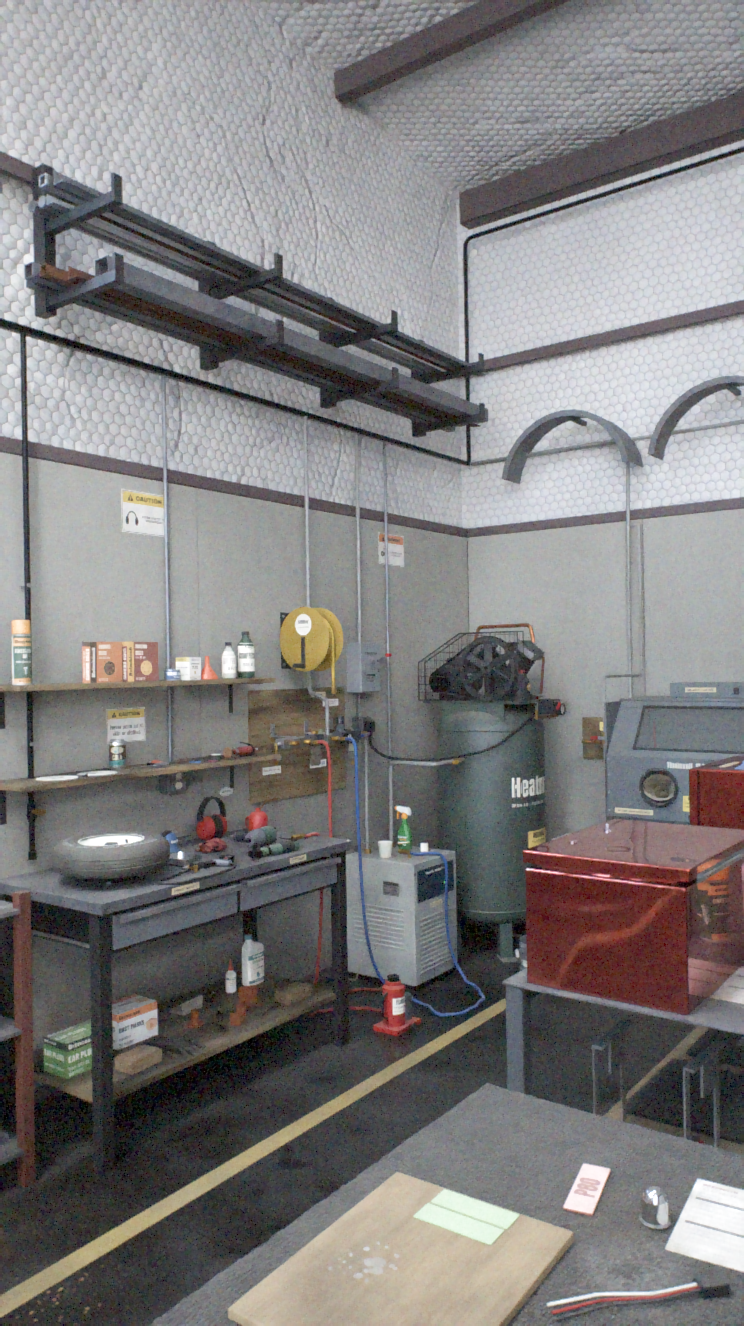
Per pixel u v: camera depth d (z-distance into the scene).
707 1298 1.077
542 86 5.234
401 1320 1.031
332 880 4.093
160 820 4.140
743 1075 3.233
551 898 2.456
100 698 3.897
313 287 5.147
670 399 5.504
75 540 3.811
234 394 4.450
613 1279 1.112
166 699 4.176
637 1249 1.170
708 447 5.379
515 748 5.271
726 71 5.034
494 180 6.032
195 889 3.424
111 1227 2.823
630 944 2.332
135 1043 3.627
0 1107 3.473
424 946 4.854
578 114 5.425
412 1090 3.697
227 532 4.484
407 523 5.667
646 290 5.581
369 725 5.173
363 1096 3.652
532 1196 1.290
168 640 4.158
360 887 4.694
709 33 4.794
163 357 4.304
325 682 5.045
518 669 5.383
